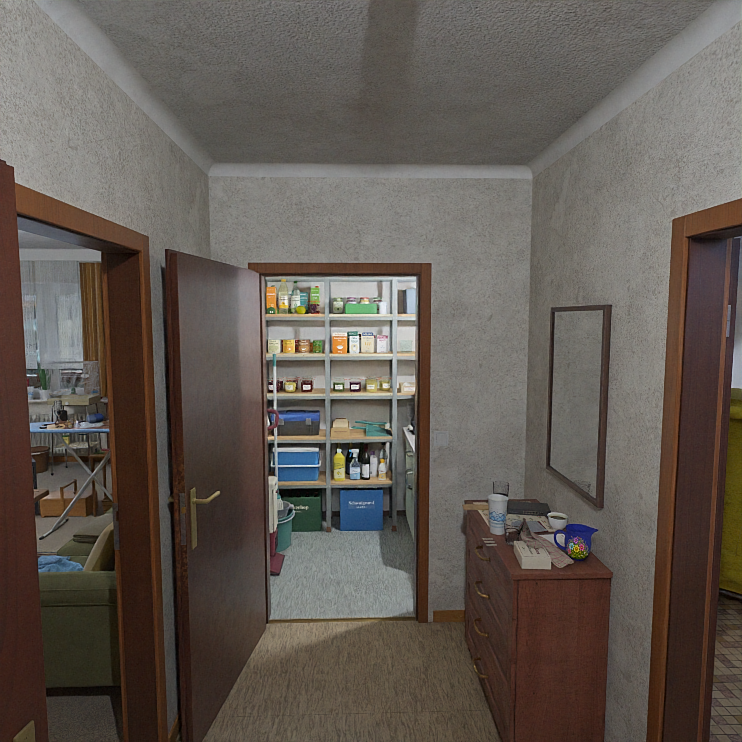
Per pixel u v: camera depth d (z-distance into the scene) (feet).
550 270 8.530
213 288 7.334
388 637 9.538
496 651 7.198
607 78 5.832
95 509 15.324
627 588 6.201
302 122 7.131
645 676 5.830
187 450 6.633
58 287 21.360
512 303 9.536
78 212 4.652
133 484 6.327
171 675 7.163
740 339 15.278
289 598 10.869
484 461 9.787
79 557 9.684
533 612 6.475
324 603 10.677
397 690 8.181
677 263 5.146
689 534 5.298
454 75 5.754
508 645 6.636
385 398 13.956
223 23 4.732
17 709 2.781
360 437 14.023
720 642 9.377
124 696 6.611
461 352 9.587
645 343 5.802
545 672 6.553
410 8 4.507
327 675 8.527
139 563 6.418
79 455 21.269
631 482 6.103
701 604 5.371
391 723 7.516
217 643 7.603
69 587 7.516
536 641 6.511
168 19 4.667
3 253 2.659
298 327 14.829
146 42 5.056
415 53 5.274
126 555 6.403
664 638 5.409
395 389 13.926
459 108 6.662
